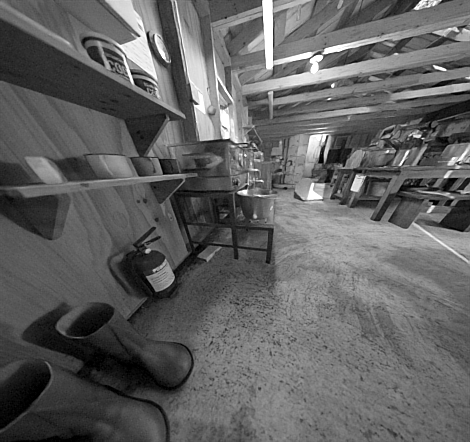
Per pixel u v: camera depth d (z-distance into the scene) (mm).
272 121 3716
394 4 2006
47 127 345
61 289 391
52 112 351
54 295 378
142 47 670
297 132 5127
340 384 406
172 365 430
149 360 427
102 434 302
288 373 432
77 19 381
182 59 828
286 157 3637
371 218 1558
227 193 721
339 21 1924
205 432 341
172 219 819
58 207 265
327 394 389
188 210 1156
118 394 389
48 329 372
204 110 1286
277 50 1487
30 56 229
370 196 2156
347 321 567
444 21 1177
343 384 406
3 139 291
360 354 468
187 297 704
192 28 1030
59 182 253
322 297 674
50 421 242
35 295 347
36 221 318
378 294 677
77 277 422
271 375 429
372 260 914
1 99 285
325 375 424
